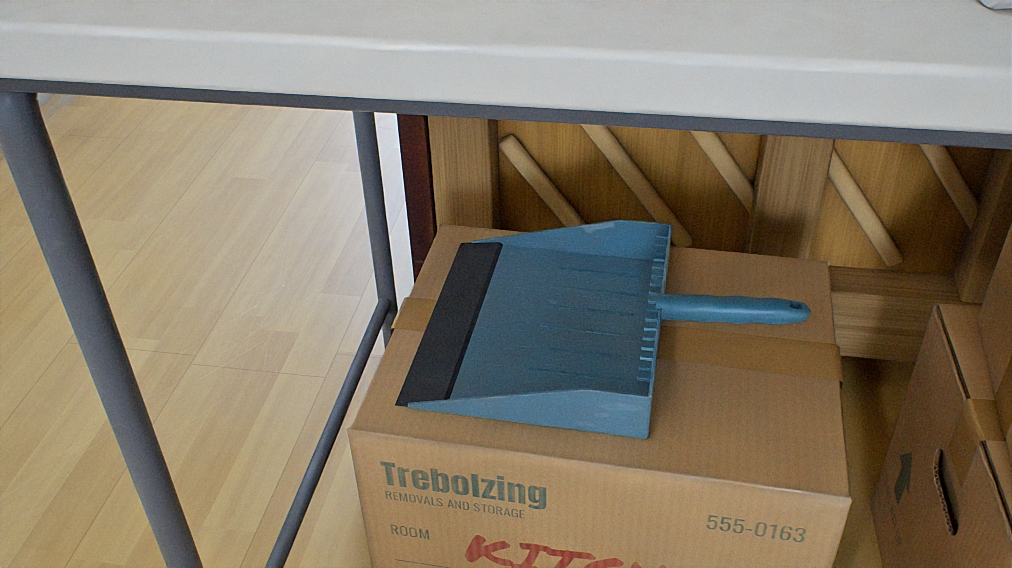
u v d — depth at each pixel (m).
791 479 0.758
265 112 1.896
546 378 0.849
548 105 0.375
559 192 1.196
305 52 0.379
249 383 1.292
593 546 0.841
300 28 0.382
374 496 0.862
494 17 0.385
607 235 0.974
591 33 0.371
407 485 0.843
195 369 1.317
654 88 0.363
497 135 1.162
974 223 1.113
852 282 1.174
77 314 0.535
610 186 1.187
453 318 0.916
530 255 0.992
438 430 0.810
